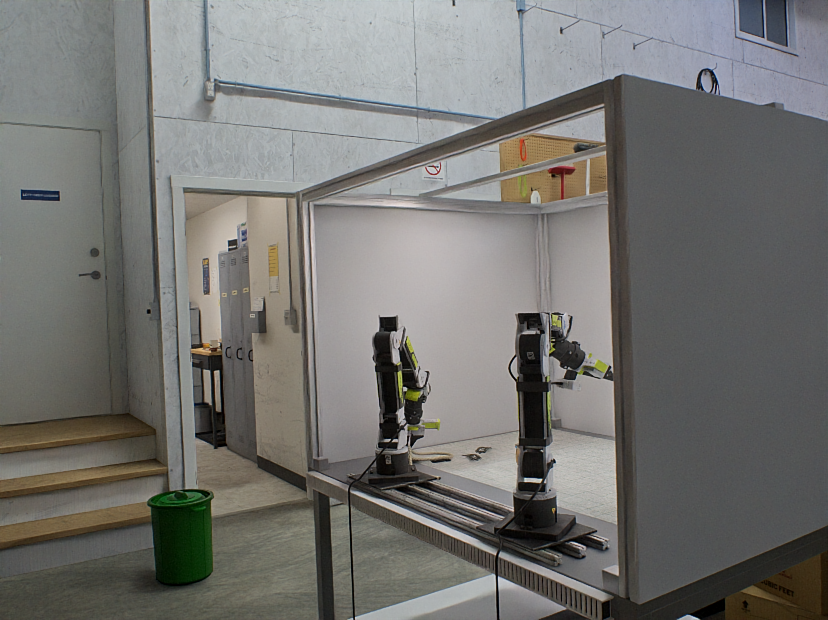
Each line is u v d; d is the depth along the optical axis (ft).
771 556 4.717
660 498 4.041
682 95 4.170
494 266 9.073
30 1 15.588
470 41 17.627
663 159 4.068
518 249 9.299
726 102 4.416
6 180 15.342
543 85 18.952
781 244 4.756
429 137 16.946
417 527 5.670
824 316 5.070
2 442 13.347
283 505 15.126
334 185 6.896
